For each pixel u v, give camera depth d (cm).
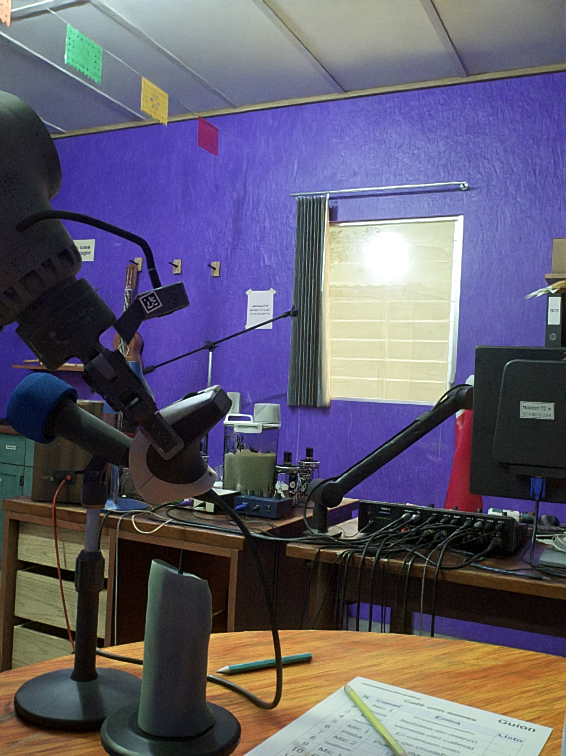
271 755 62.8
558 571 136.1
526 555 154.2
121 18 296.4
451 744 66.6
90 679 70.4
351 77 343.6
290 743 65.2
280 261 374.7
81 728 65.0
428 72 333.4
